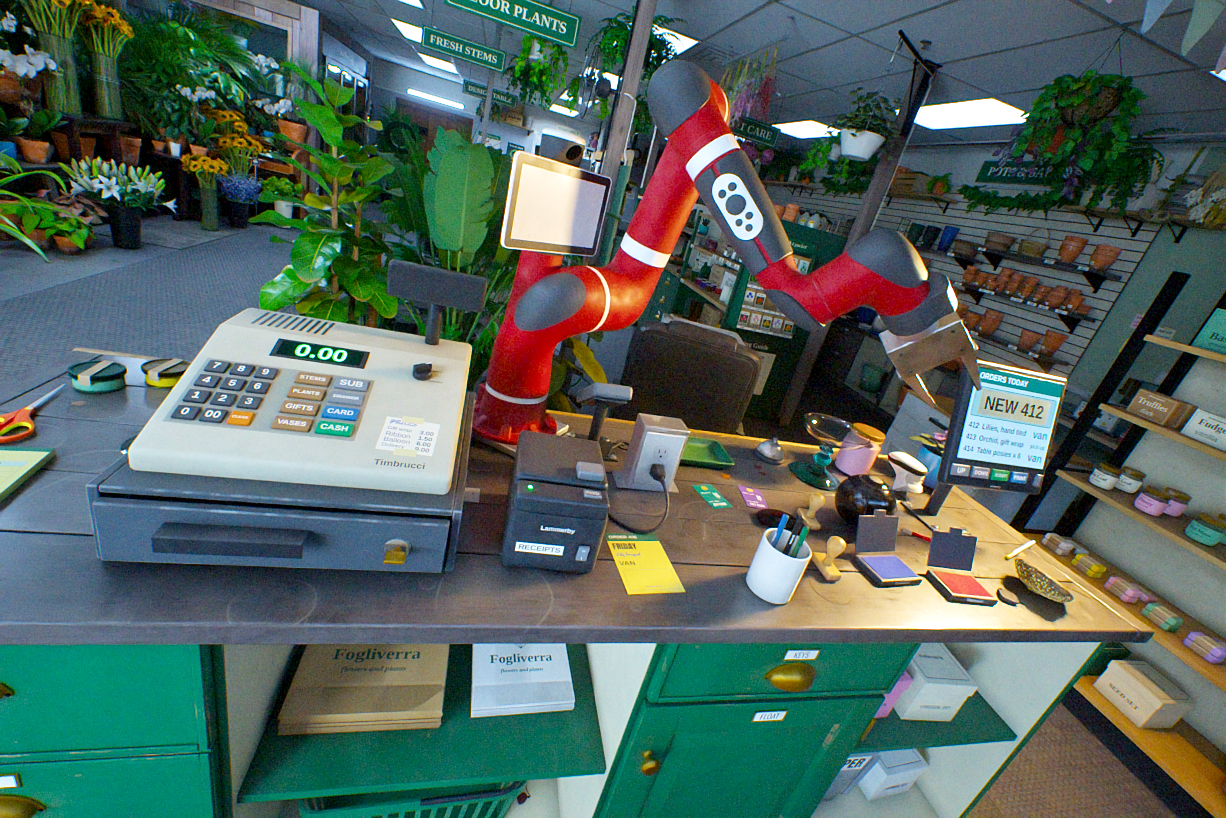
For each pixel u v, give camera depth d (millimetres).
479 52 5089
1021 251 4399
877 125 3041
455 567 750
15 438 757
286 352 777
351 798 1128
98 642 559
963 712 1296
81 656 589
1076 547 2271
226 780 745
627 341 5631
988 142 4694
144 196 4144
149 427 631
